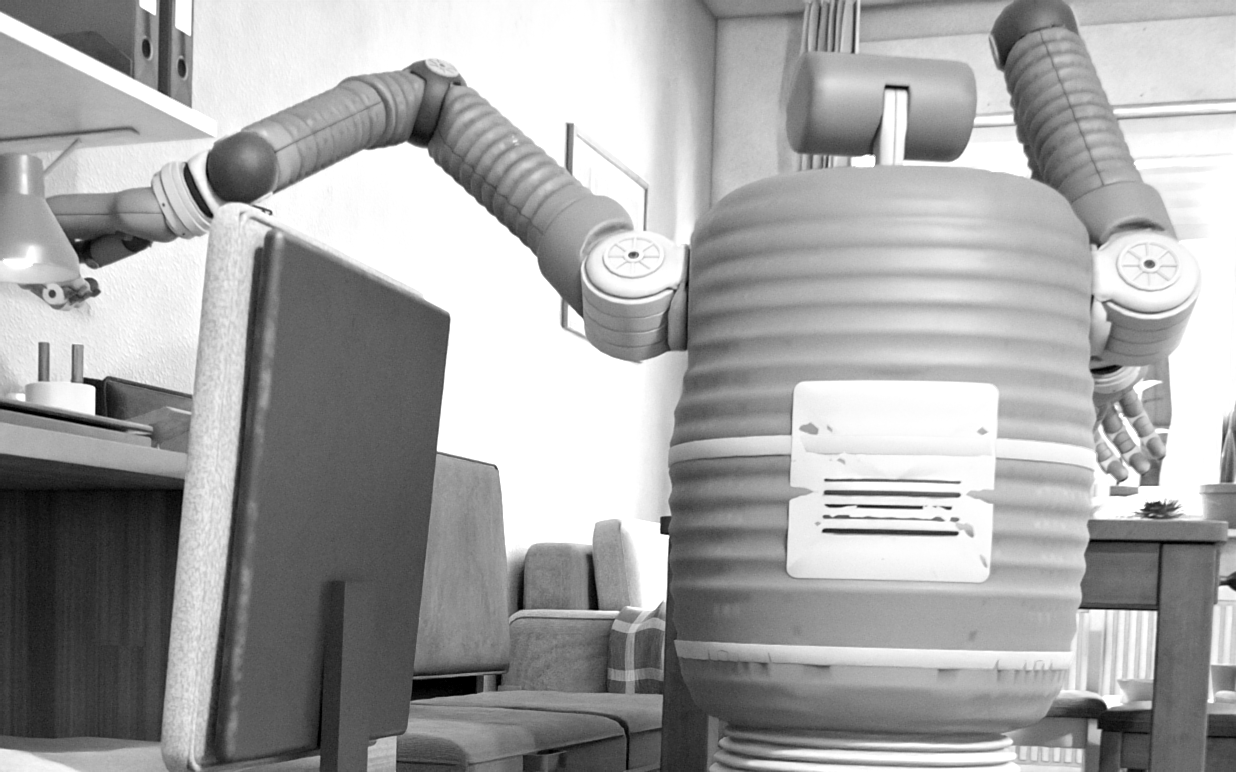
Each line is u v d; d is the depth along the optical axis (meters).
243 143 2.107
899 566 1.978
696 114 5.754
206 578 1.405
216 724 1.448
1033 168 2.461
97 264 2.265
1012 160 5.707
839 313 1.976
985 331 1.958
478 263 4.115
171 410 2.165
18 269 1.955
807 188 2.005
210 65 2.977
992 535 1.979
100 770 1.523
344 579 1.585
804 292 1.989
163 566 1.962
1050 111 2.249
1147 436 2.821
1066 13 2.322
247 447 1.397
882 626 1.992
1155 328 2.099
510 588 4.424
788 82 5.861
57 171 2.601
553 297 4.596
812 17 5.571
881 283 1.965
